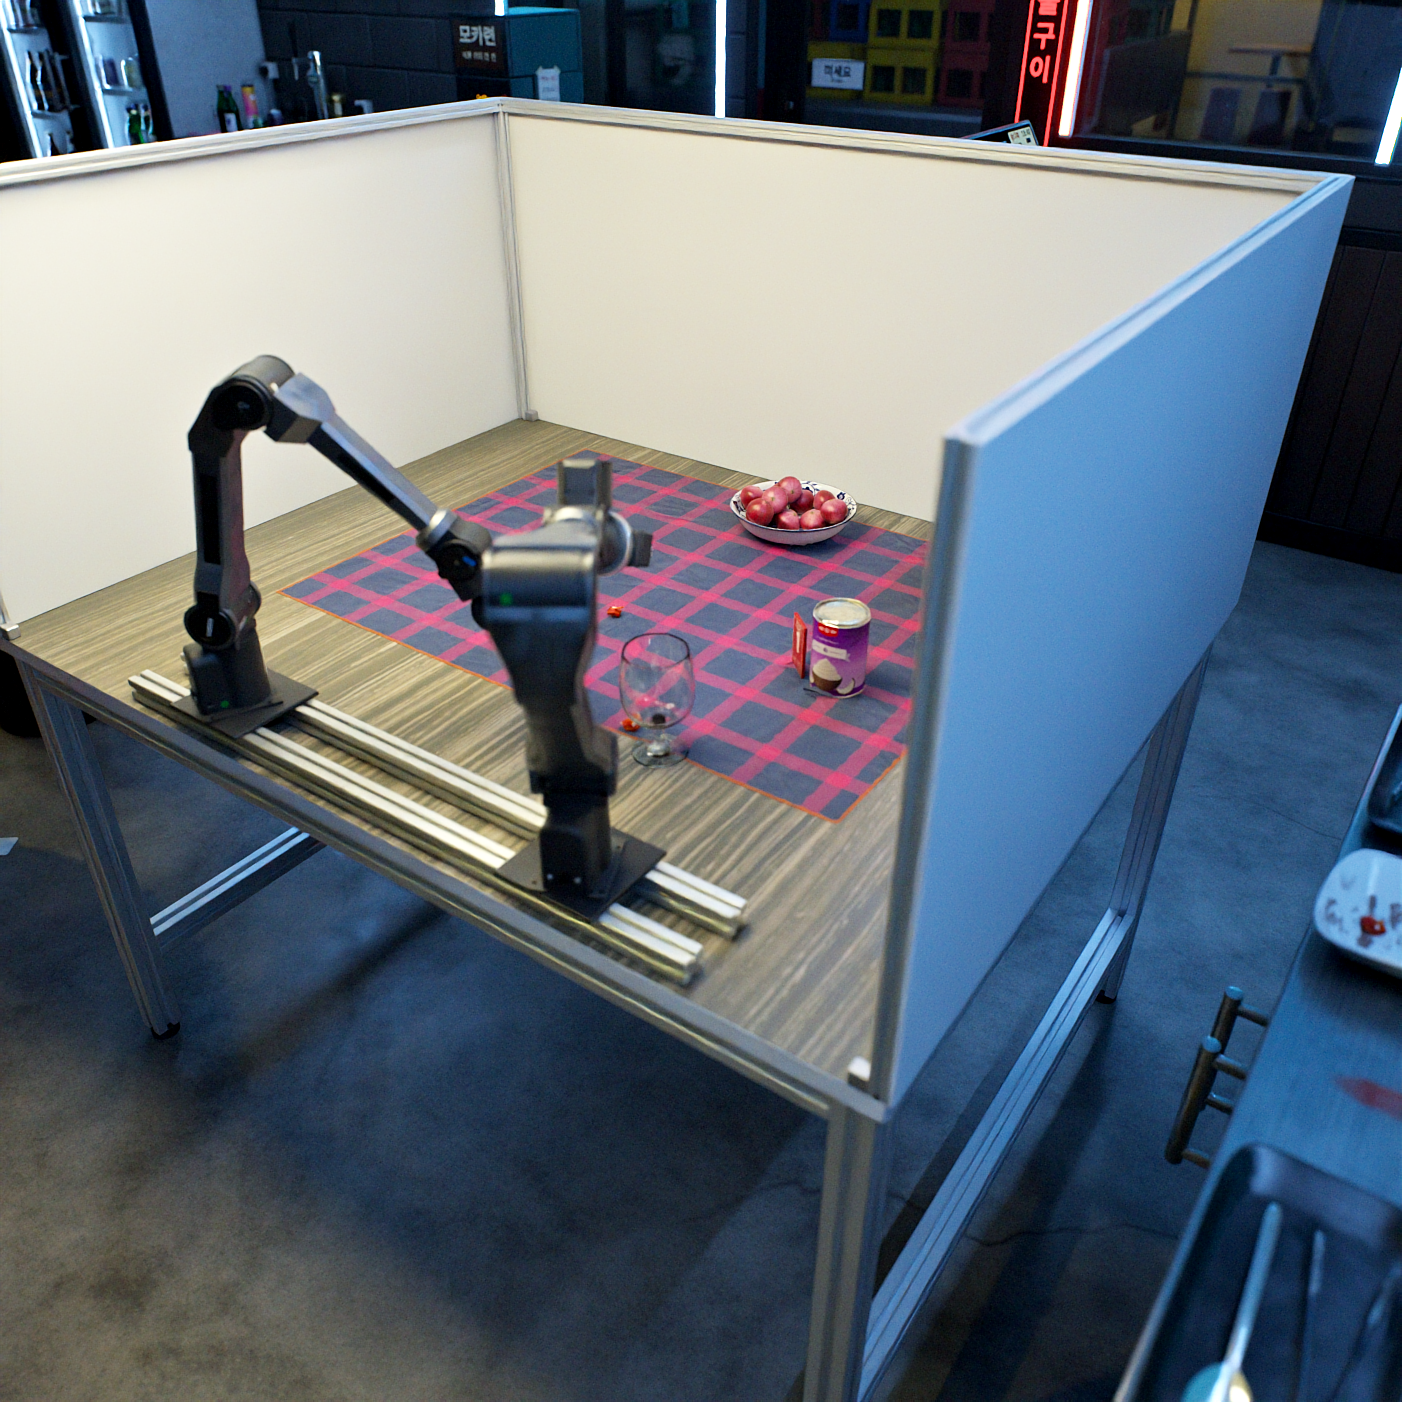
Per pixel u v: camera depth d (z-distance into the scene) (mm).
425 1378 1637
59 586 1764
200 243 1778
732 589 1824
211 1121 1990
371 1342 1679
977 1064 2094
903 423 1983
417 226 2100
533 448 2322
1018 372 1831
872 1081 1019
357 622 1734
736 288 2053
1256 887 2484
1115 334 890
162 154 1674
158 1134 1968
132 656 1653
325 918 2399
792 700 1561
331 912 2414
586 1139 1962
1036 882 1219
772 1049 1080
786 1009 1114
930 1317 1711
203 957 2307
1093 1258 1788
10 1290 1741
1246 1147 930
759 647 1676
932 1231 1591
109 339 1710
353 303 2039
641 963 1163
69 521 1746
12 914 2407
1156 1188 1888
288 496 2053
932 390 1927
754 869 1280
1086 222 1679
